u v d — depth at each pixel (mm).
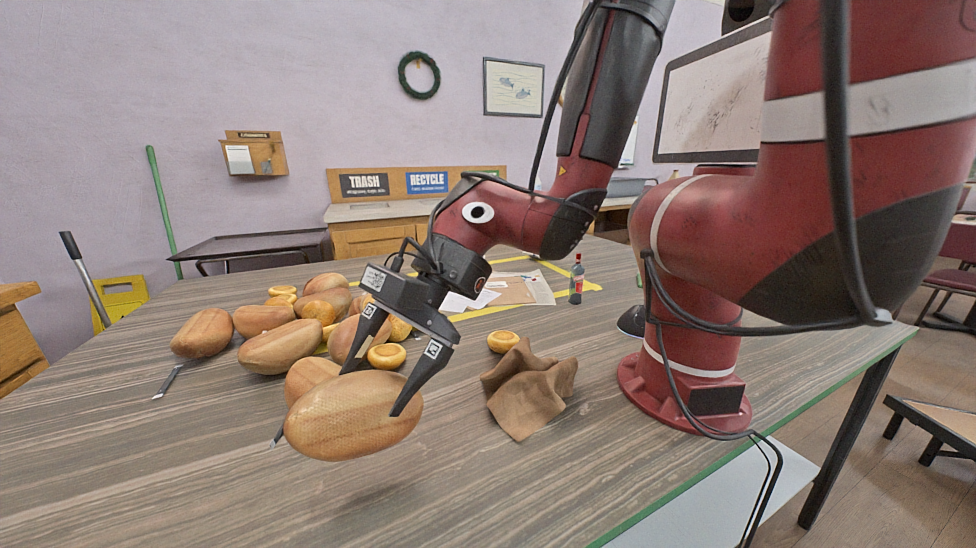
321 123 1778
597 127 312
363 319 406
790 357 630
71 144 1405
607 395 537
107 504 372
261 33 1563
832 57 103
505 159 2312
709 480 901
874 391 785
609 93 303
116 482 398
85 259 1533
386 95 1872
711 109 415
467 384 570
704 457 420
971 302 2456
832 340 686
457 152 2149
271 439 460
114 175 1492
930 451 1134
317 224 1919
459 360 640
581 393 543
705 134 427
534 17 2100
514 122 2257
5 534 341
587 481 392
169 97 1493
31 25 1264
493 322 792
